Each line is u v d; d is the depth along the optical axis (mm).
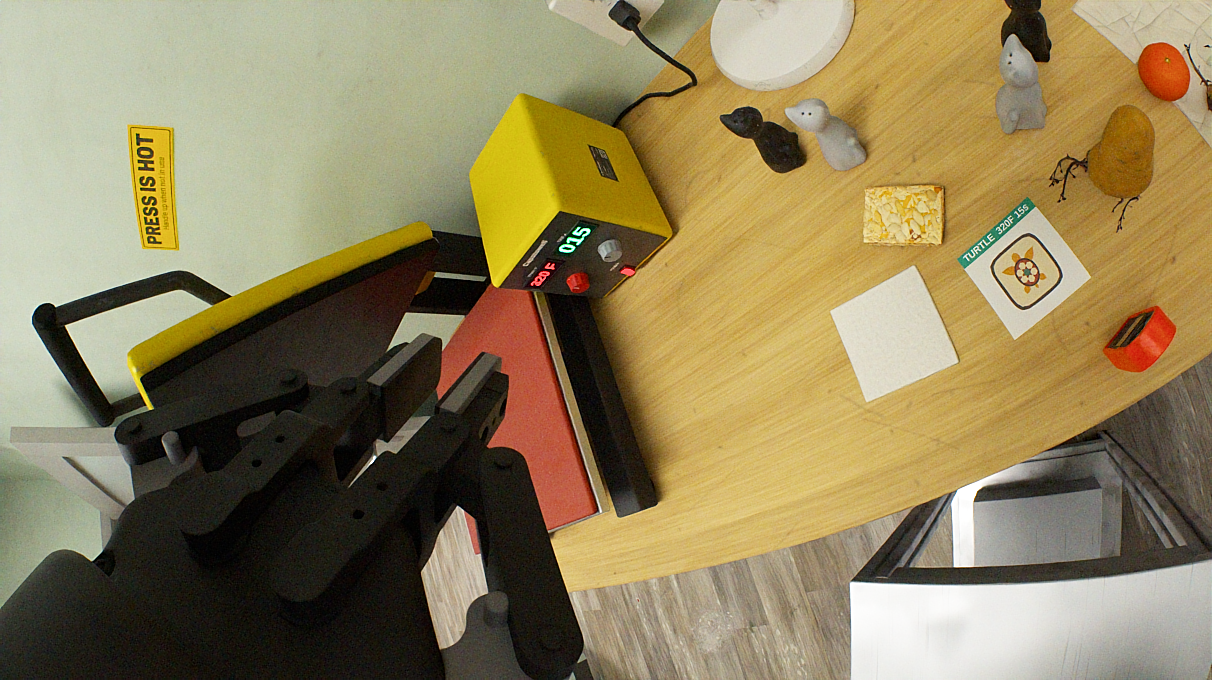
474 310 747
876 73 399
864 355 422
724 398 551
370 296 521
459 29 477
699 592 1612
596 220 509
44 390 613
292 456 89
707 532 563
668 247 619
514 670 75
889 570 443
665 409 620
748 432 525
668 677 1703
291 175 565
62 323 264
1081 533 595
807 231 471
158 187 454
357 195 655
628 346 674
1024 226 307
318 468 101
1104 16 209
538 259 541
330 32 410
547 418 586
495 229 563
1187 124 173
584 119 601
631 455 620
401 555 84
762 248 513
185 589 58
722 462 551
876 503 409
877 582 422
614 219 523
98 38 240
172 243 547
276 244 666
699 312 580
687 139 593
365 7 402
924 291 377
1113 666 214
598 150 577
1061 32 248
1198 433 522
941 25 338
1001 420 325
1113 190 213
